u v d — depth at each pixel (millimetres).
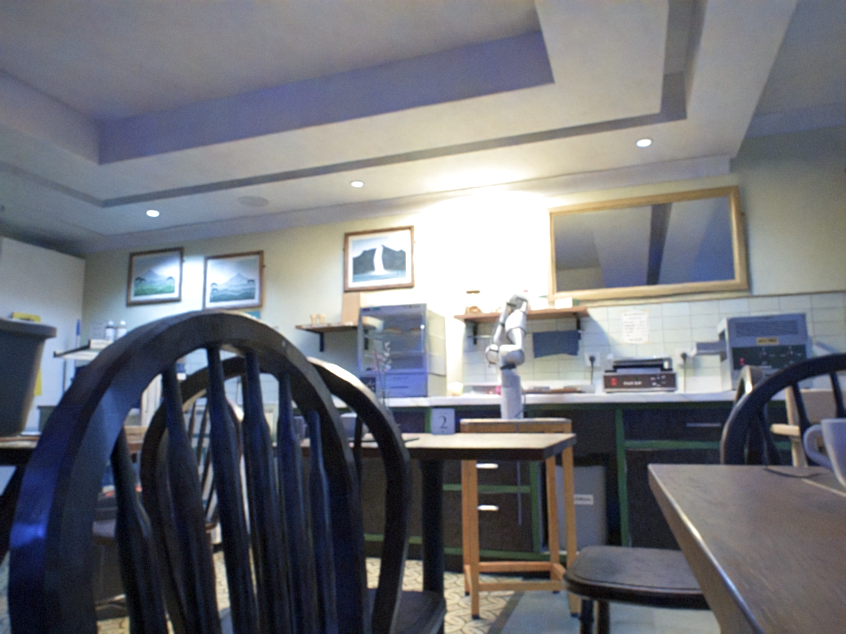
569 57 2487
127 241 4881
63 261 4838
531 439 1550
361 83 3005
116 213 4350
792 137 3423
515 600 2674
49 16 2602
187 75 3064
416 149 3340
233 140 3218
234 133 3221
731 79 2674
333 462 767
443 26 2698
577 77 2637
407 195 4055
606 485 3172
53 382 4695
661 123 3078
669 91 3086
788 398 1794
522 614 2489
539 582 2461
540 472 3191
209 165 3523
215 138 3258
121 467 424
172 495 481
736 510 435
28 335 796
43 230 4689
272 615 571
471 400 3161
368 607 743
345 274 4208
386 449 909
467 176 3739
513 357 2708
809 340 2830
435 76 2877
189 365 4557
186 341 502
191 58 2919
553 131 3256
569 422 2547
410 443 1419
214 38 2766
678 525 439
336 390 928
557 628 2325
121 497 423
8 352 773
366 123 3033
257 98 3201
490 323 3847
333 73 3061
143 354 449
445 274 3991
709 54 2483
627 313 3583
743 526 375
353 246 4232
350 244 4243
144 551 420
